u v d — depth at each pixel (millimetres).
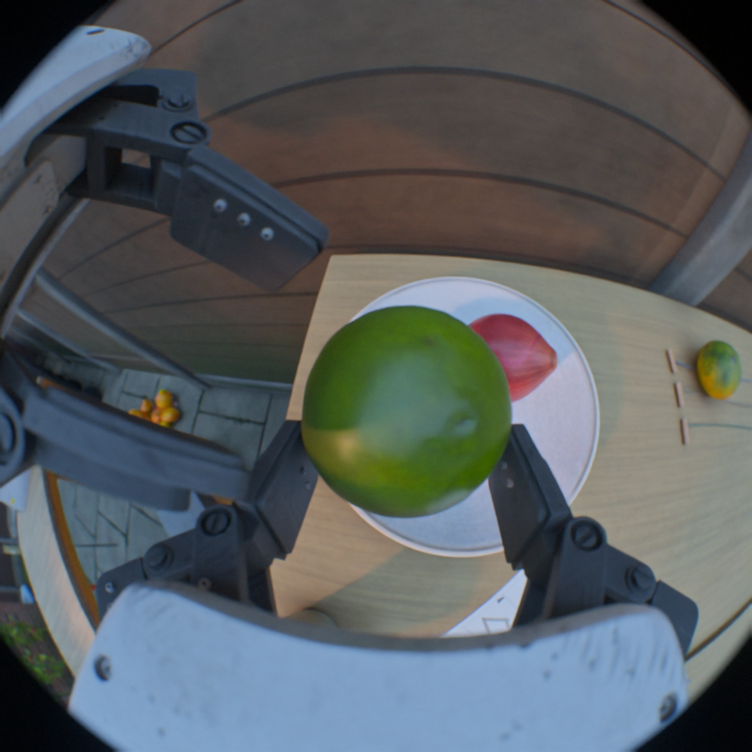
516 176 206
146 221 288
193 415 1212
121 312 590
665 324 222
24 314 610
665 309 230
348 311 282
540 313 205
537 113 136
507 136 168
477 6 57
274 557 65
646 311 234
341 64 125
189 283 451
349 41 104
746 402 145
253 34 85
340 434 59
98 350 1052
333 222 307
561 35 55
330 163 228
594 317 242
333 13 77
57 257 320
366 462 57
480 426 58
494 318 172
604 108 100
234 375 1031
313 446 67
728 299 187
